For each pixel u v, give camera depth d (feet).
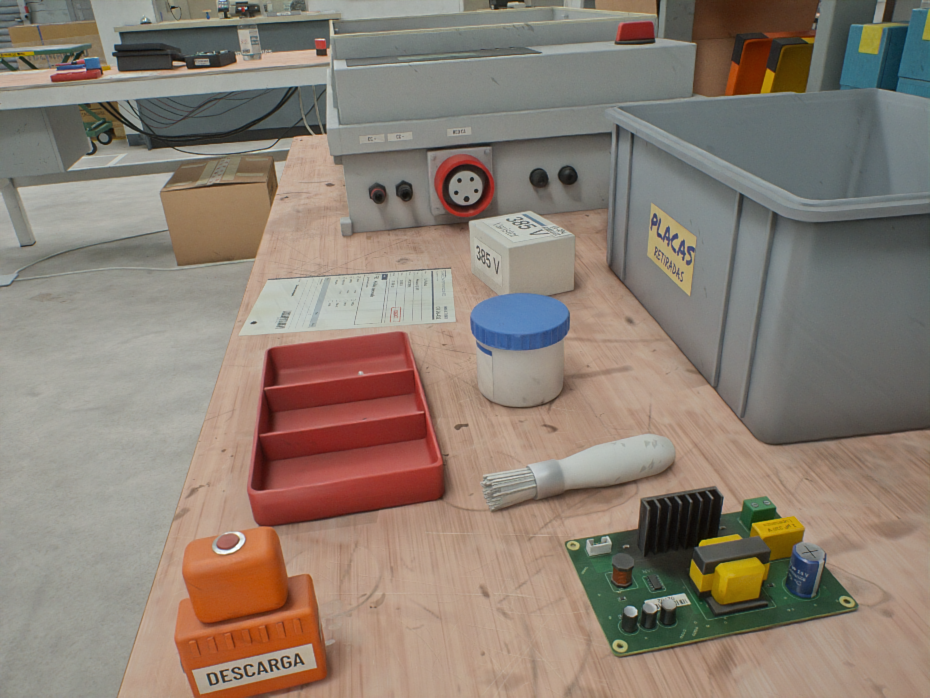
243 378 1.986
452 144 2.951
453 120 2.907
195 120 18.782
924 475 1.470
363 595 1.256
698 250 1.799
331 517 1.446
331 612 1.226
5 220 13.459
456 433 1.692
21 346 8.439
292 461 1.603
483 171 3.019
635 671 1.092
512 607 1.216
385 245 2.940
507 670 1.105
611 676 1.087
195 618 1.018
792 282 1.402
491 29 3.210
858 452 1.549
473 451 1.624
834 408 1.544
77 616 4.682
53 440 6.586
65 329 8.815
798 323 1.433
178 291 9.762
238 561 0.963
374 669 1.119
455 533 1.386
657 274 2.100
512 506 1.448
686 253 1.871
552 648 1.137
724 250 1.657
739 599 1.162
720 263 1.684
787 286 1.412
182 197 10.231
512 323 1.709
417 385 1.747
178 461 6.189
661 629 1.144
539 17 4.808
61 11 27.044
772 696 1.043
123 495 5.803
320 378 1.938
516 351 1.695
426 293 2.460
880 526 1.344
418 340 2.143
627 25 3.067
